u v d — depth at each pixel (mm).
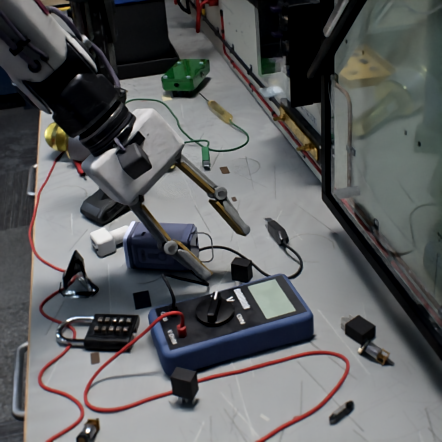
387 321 731
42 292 826
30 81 658
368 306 756
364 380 656
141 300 798
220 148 1162
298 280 810
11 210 2730
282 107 1116
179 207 990
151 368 694
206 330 691
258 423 618
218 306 710
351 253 852
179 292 807
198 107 1341
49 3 2706
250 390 656
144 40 1516
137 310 782
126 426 626
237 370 677
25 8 608
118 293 814
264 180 1045
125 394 663
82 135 705
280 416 624
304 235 898
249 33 1316
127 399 657
